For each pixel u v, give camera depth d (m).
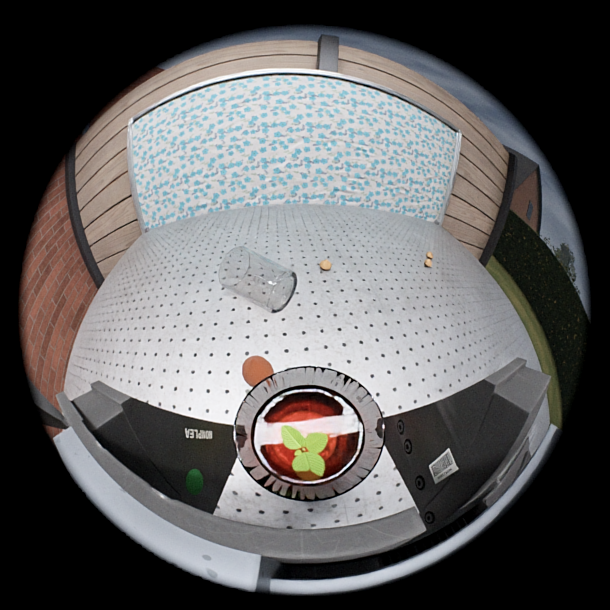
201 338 0.242
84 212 0.315
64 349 0.285
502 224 0.674
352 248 0.417
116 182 0.351
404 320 0.282
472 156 0.413
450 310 0.305
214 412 0.178
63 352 0.270
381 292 0.323
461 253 0.516
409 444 0.056
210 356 0.230
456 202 0.694
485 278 0.427
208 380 0.203
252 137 0.395
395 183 0.567
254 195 0.568
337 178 0.555
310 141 0.436
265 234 0.444
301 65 0.175
